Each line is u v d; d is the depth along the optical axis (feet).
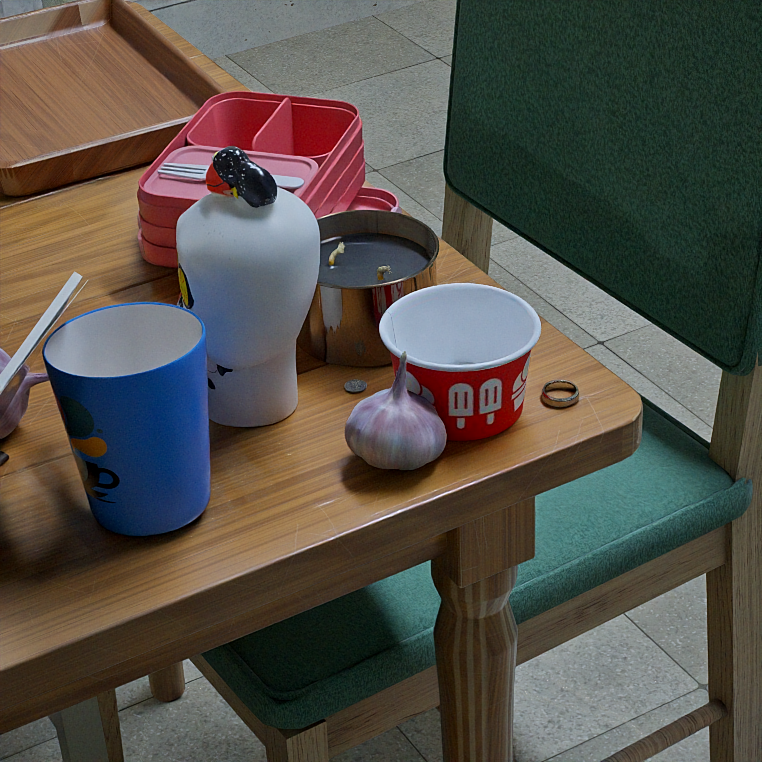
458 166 5.810
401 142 10.300
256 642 4.654
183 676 6.772
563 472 3.791
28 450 3.829
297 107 4.589
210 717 6.700
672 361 8.436
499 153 5.593
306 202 4.199
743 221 4.800
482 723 4.354
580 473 3.818
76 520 3.632
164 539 3.573
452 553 4.043
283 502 3.651
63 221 4.608
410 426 3.631
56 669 3.357
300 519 3.606
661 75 4.917
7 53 5.378
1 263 4.453
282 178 4.247
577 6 5.125
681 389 8.253
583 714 6.635
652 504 5.041
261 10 11.317
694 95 4.830
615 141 5.138
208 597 3.461
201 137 4.547
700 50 4.775
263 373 3.786
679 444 5.250
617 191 5.189
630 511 5.013
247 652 4.645
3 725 3.662
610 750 6.487
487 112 5.596
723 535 5.266
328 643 4.636
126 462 3.447
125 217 4.612
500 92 5.517
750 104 4.689
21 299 4.314
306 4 11.456
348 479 3.703
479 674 4.261
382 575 4.001
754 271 4.838
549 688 6.750
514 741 6.541
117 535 3.588
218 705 6.748
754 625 5.505
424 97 10.748
